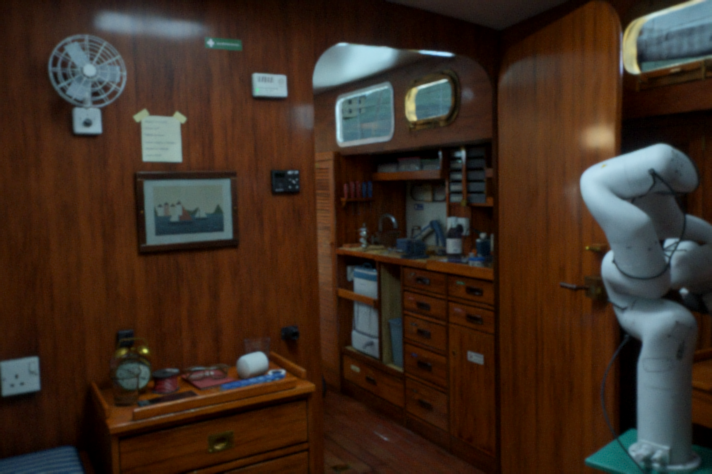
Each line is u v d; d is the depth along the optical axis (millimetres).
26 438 1712
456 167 3299
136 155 1815
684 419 1203
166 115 1852
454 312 2899
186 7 1865
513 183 2350
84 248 1759
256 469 1727
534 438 2249
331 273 3897
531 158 2186
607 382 1749
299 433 1788
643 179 1186
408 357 3247
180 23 1859
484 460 2785
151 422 1565
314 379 2146
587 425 1869
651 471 1203
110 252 1794
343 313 3864
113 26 1767
